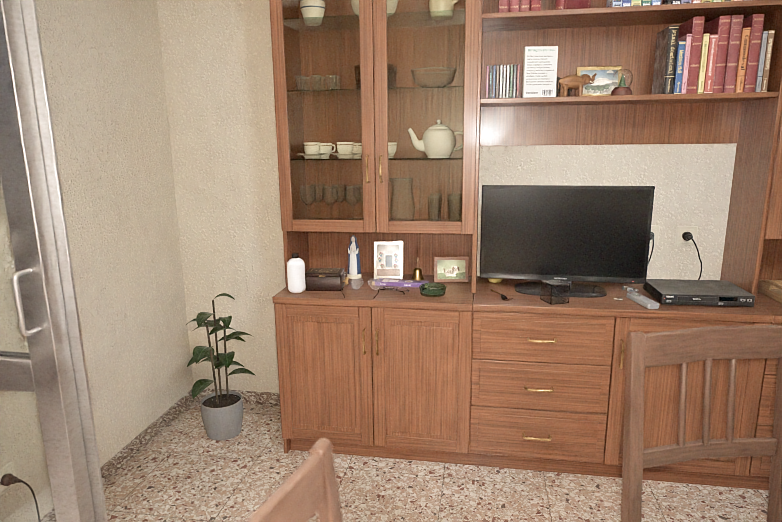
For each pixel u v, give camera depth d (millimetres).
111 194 2284
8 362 1162
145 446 2543
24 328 1088
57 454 1188
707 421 1270
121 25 2319
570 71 2324
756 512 2050
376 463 2388
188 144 2687
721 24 1977
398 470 2336
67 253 1124
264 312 2813
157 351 2639
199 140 2673
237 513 2081
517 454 2264
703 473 2202
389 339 2256
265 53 2530
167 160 2680
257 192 2681
